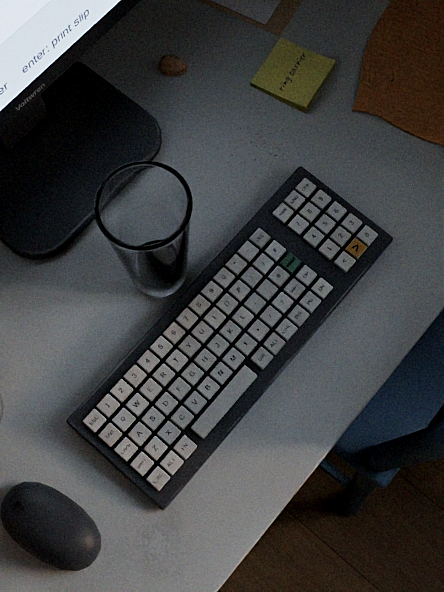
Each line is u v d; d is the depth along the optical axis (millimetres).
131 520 754
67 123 891
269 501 757
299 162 884
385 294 827
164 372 781
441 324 1119
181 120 907
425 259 840
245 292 809
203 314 805
